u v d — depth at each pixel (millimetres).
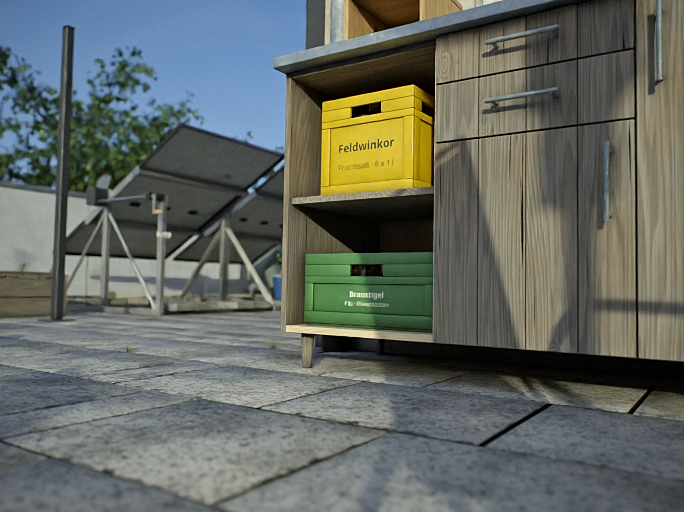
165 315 4098
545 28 1234
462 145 1367
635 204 1168
